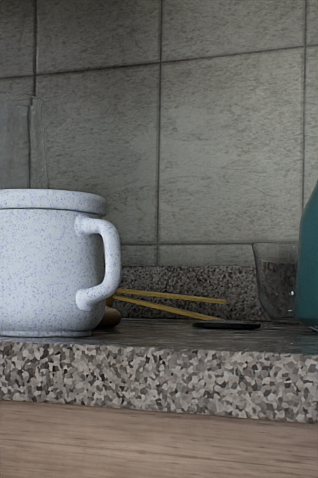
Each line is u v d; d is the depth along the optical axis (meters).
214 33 1.141
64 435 0.519
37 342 0.505
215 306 1.101
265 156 1.102
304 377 0.437
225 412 0.453
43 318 0.559
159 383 0.469
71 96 1.226
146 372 0.472
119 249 0.556
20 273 0.560
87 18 1.222
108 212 1.190
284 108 1.096
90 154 1.208
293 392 0.438
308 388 0.435
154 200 1.163
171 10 1.169
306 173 1.079
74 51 1.228
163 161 1.161
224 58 1.133
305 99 1.085
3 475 0.535
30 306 0.556
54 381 0.496
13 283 0.560
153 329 0.736
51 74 1.241
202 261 1.129
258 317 1.077
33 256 0.560
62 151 1.227
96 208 0.583
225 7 1.137
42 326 0.561
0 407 0.539
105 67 1.206
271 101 1.103
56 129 1.233
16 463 0.532
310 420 0.434
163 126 1.164
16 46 1.268
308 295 0.751
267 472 0.467
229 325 0.766
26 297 0.557
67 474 0.517
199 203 1.136
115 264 0.551
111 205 1.189
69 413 0.519
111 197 1.190
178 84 1.158
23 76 1.261
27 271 0.559
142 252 1.165
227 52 1.132
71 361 0.492
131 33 1.192
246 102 1.117
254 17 1.120
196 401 0.460
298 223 1.079
